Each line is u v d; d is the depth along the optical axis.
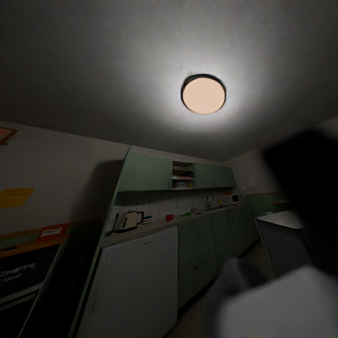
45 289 0.749
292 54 0.856
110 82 0.883
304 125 0.060
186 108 1.232
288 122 1.764
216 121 1.514
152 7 0.571
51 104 0.994
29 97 0.914
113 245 0.814
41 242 0.793
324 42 0.808
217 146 2.292
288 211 0.054
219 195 2.589
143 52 0.734
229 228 1.626
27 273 0.657
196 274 1.063
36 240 0.820
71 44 0.659
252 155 2.708
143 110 1.184
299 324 0.090
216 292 0.171
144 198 1.545
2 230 0.830
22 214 0.913
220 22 0.650
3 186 0.921
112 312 0.667
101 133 1.452
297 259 0.648
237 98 1.189
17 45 0.636
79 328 0.583
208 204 2.155
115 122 1.298
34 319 0.746
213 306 0.160
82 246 1.022
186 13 0.603
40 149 1.157
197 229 1.300
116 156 1.593
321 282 0.125
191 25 0.647
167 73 0.872
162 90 0.999
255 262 1.434
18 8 0.526
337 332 0.082
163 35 0.671
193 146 2.153
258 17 0.650
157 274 0.876
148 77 0.883
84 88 0.901
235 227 1.716
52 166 1.151
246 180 2.646
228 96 1.150
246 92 1.131
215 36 0.704
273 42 0.770
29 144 1.126
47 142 1.216
